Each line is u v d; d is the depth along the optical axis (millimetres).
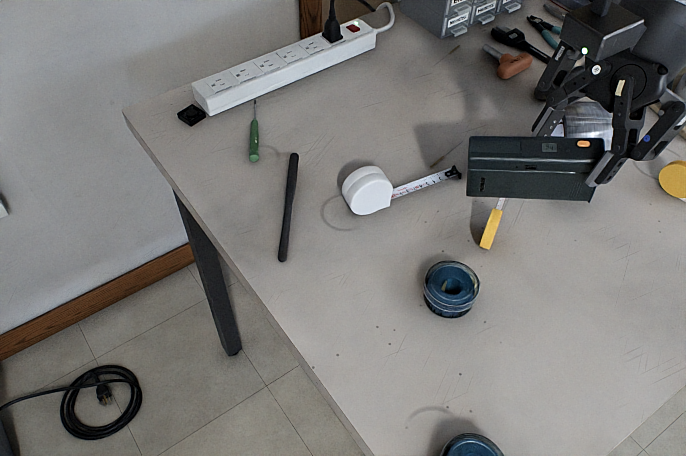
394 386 610
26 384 1405
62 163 1196
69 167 1212
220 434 1329
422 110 894
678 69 499
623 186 795
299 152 834
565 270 706
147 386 1402
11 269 1293
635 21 452
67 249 1348
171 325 1506
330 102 905
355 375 618
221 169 811
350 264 709
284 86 930
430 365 626
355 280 694
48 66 1053
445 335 649
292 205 757
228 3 1184
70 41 1048
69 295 1446
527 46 989
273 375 1420
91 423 1345
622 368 626
